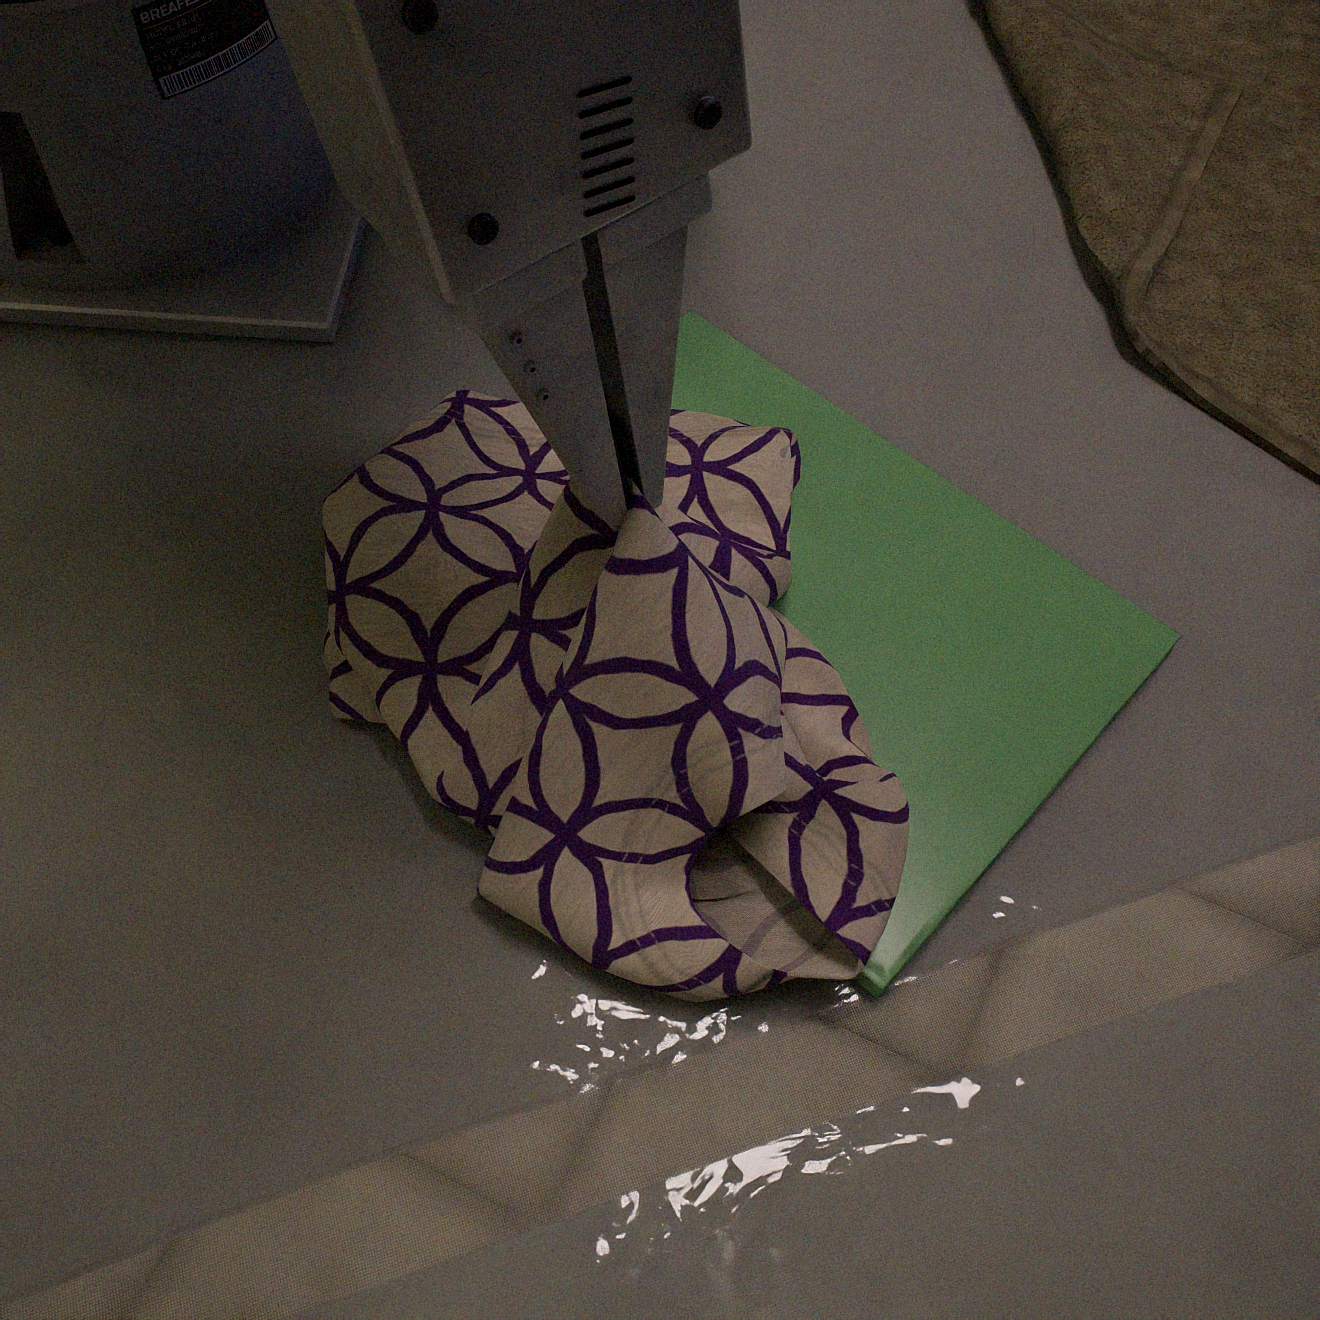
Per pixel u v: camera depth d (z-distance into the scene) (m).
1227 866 0.420
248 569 0.474
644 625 0.358
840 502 0.479
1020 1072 0.385
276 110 0.520
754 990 0.379
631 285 0.300
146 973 0.397
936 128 0.609
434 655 0.421
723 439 0.476
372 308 0.543
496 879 0.388
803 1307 0.352
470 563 0.434
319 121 0.268
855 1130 0.376
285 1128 0.374
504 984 0.397
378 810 0.426
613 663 0.363
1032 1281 0.356
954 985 0.398
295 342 0.533
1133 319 0.524
